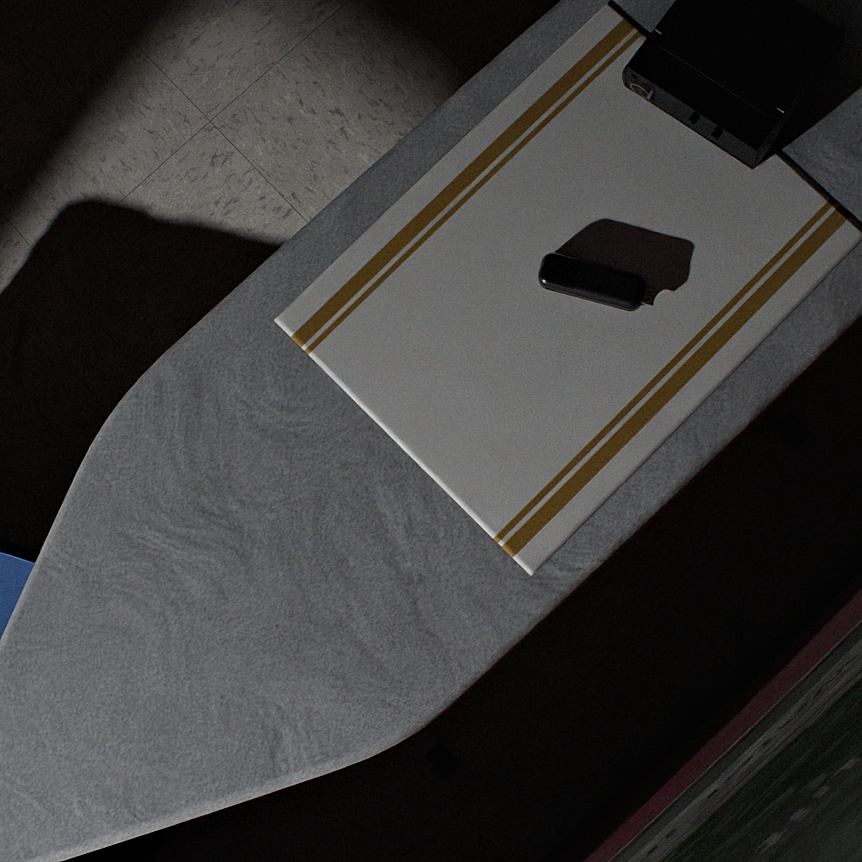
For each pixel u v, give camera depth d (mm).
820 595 2242
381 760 2248
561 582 1394
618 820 1684
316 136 2412
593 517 1401
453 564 1403
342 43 2436
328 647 1399
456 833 2223
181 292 2386
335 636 1400
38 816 1391
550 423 1417
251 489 1427
